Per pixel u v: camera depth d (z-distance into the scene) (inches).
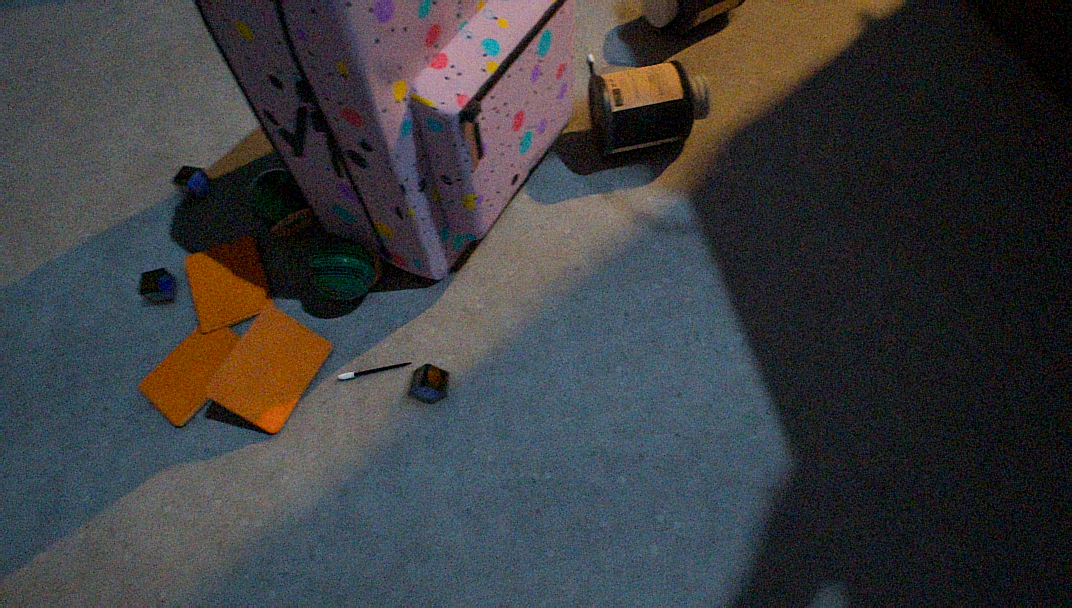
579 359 24.34
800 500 21.27
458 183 21.85
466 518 21.66
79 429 24.15
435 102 19.10
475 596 20.43
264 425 23.29
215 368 24.81
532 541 21.16
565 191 28.53
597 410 23.27
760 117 29.98
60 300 27.29
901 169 27.96
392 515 21.87
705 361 23.98
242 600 20.75
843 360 23.66
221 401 22.53
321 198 24.39
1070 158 27.75
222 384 22.63
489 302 25.87
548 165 29.36
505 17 20.67
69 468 23.36
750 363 23.83
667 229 27.13
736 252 26.33
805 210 27.16
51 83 34.97
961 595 19.38
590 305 25.50
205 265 27.04
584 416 23.18
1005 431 21.86
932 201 27.01
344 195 23.07
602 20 34.19
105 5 38.48
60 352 25.96
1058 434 21.68
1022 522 20.32
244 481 22.79
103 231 29.08
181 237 28.56
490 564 20.89
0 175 31.51
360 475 22.63
